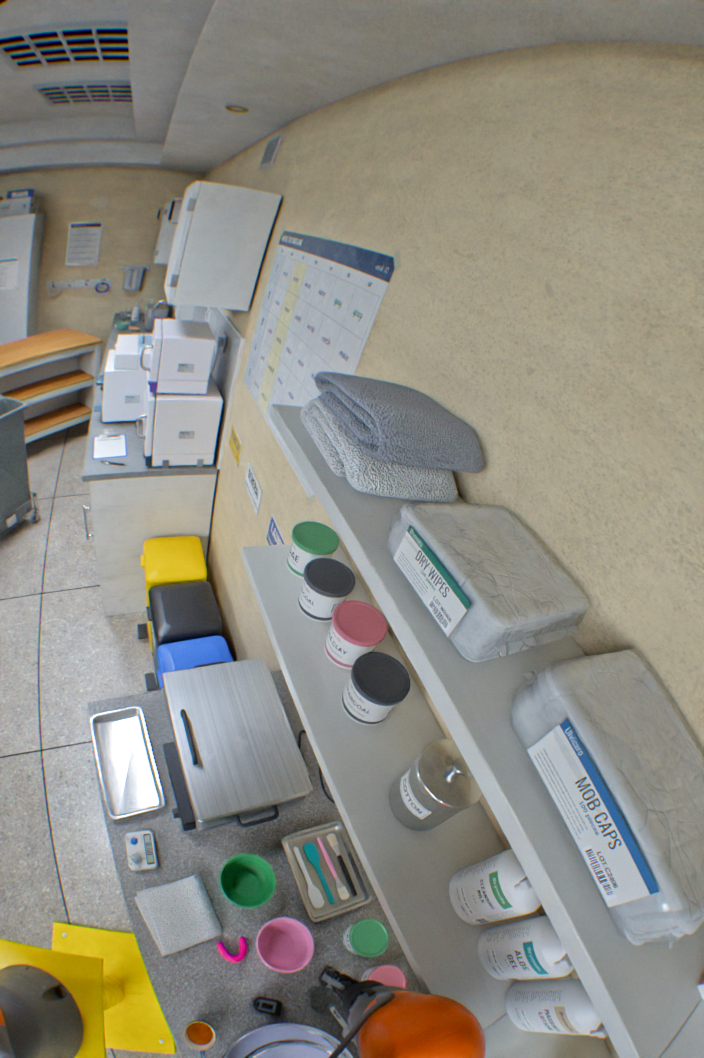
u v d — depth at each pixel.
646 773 0.283
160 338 1.238
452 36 0.209
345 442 0.493
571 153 0.270
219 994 0.711
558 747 0.306
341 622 0.680
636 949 0.257
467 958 0.489
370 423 0.453
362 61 0.348
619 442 0.379
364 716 0.650
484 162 0.374
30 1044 0.378
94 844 1.480
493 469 0.537
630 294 0.309
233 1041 0.635
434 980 0.459
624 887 0.254
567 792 0.301
